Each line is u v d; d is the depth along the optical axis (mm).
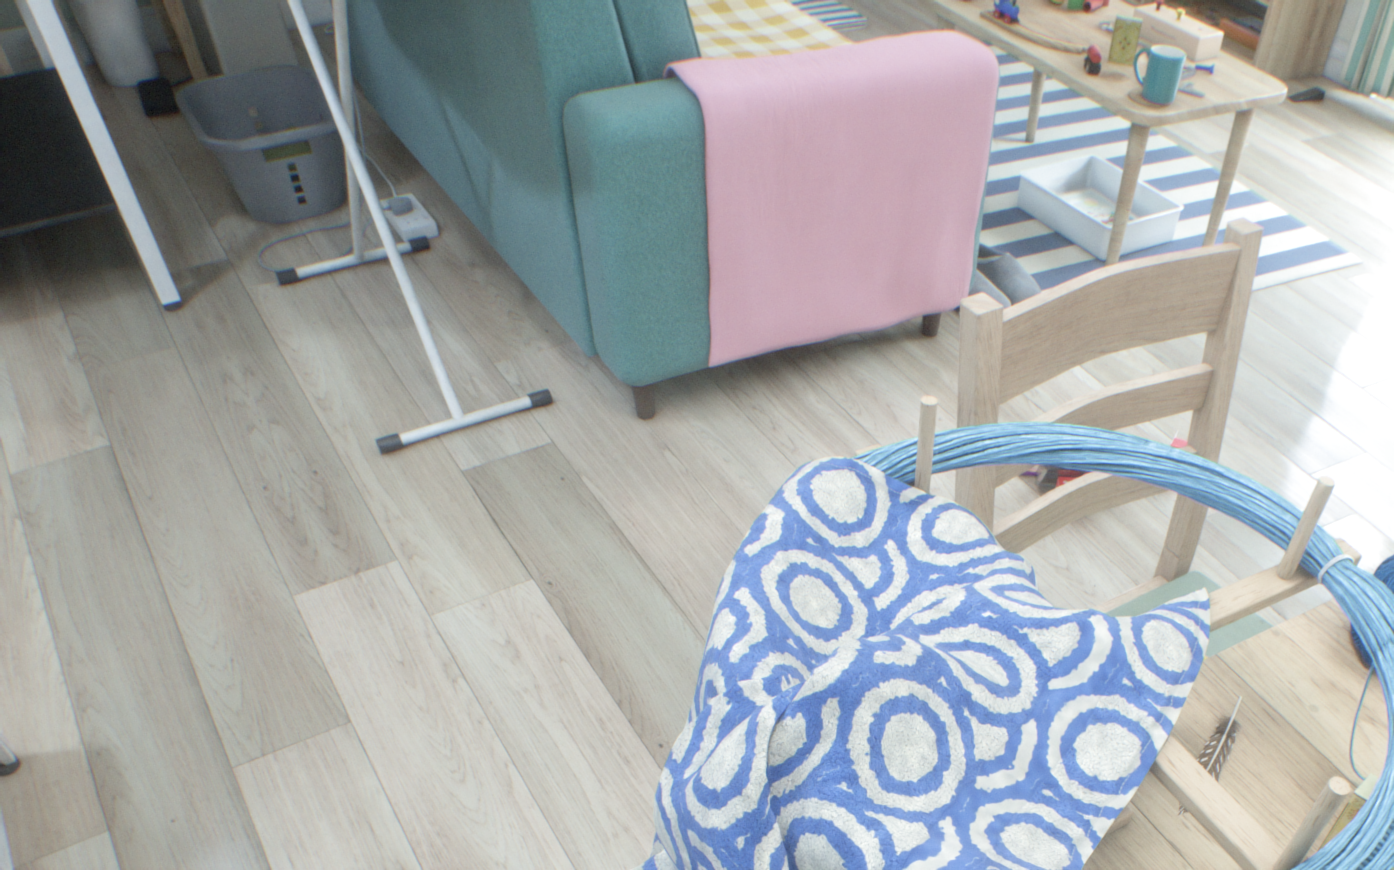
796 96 1859
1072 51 2509
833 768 549
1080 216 2753
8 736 1680
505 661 1840
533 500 2081
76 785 1636
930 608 643
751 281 2062
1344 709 864
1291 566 722
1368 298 2796
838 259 2140
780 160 1923
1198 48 2522
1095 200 2939
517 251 2289
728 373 2366
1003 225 2849
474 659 1838
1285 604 2068
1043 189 2799
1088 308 1056
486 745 1736
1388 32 3420
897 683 564
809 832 555
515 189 2123
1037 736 622
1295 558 717
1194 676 669
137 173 2754
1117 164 3132
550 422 2225
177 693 1753
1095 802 619
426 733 1741
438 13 2053
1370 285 2839
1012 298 2571
